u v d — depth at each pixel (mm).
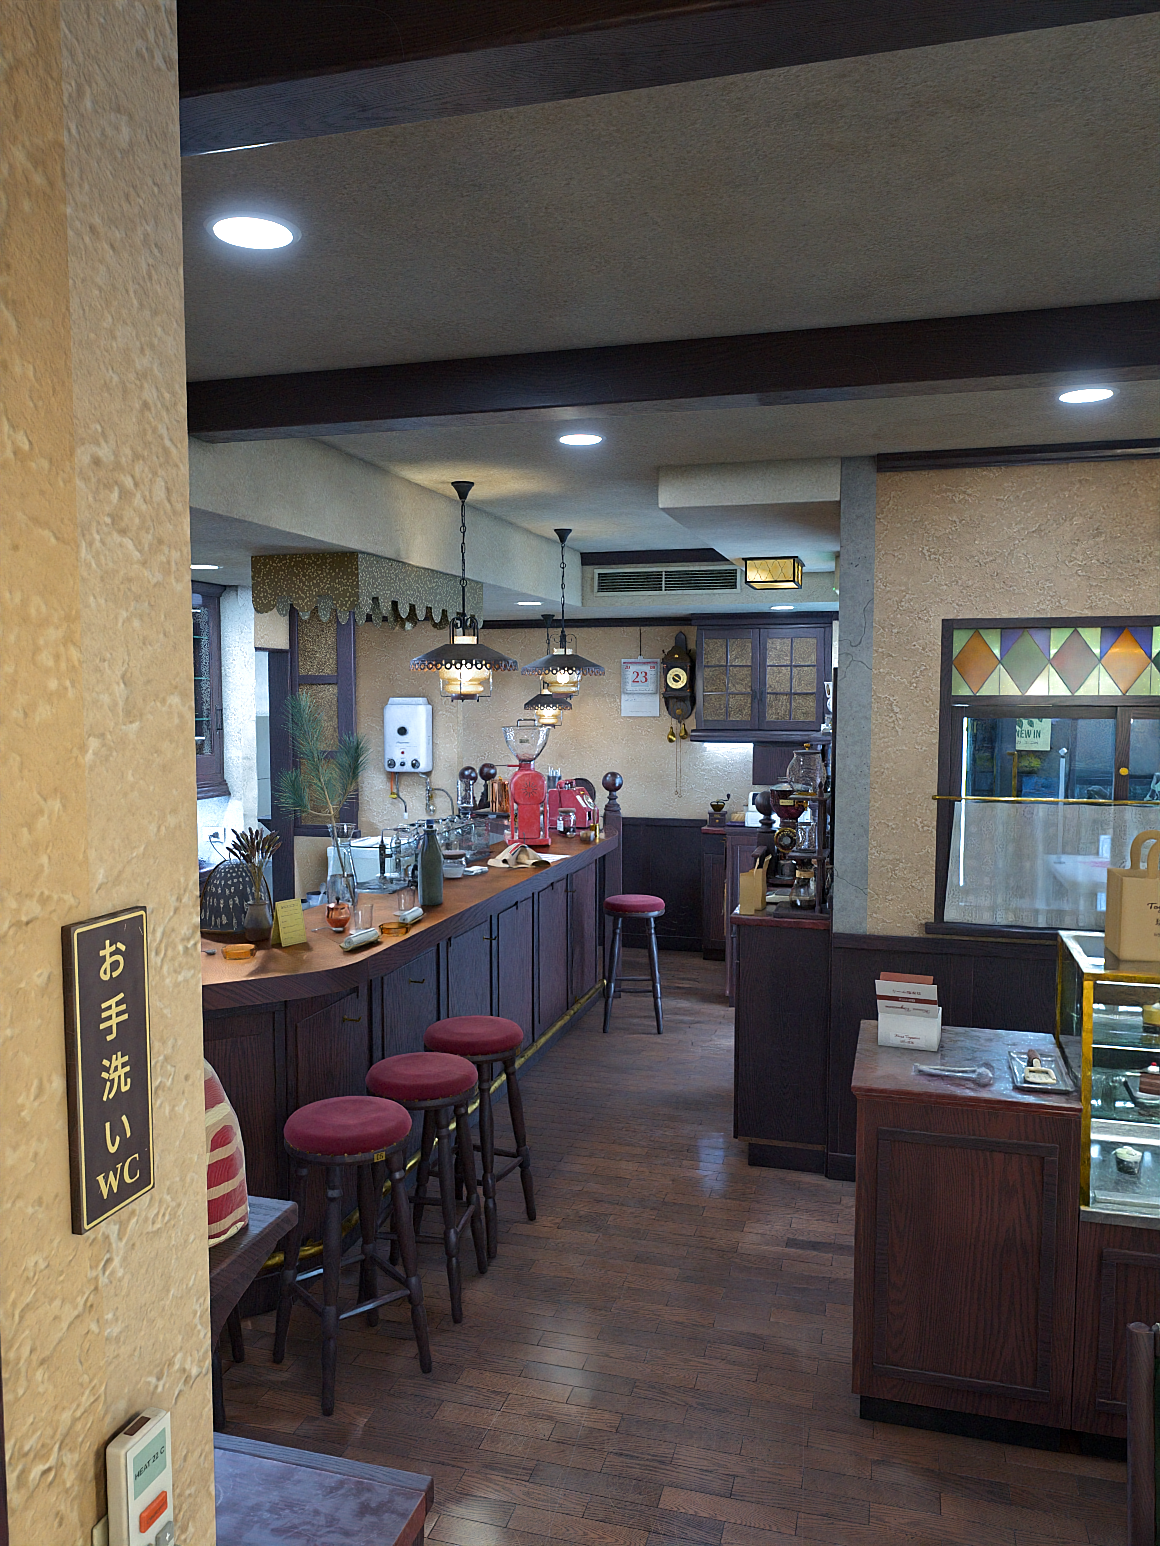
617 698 8004
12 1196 689
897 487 4019
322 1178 3550
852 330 2599
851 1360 3107
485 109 1378
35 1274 709
